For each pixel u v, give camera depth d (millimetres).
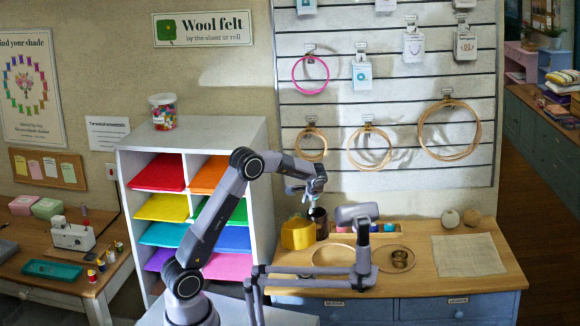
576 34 4066
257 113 1683
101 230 1635
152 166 1558
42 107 1791
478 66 1556
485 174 1585
